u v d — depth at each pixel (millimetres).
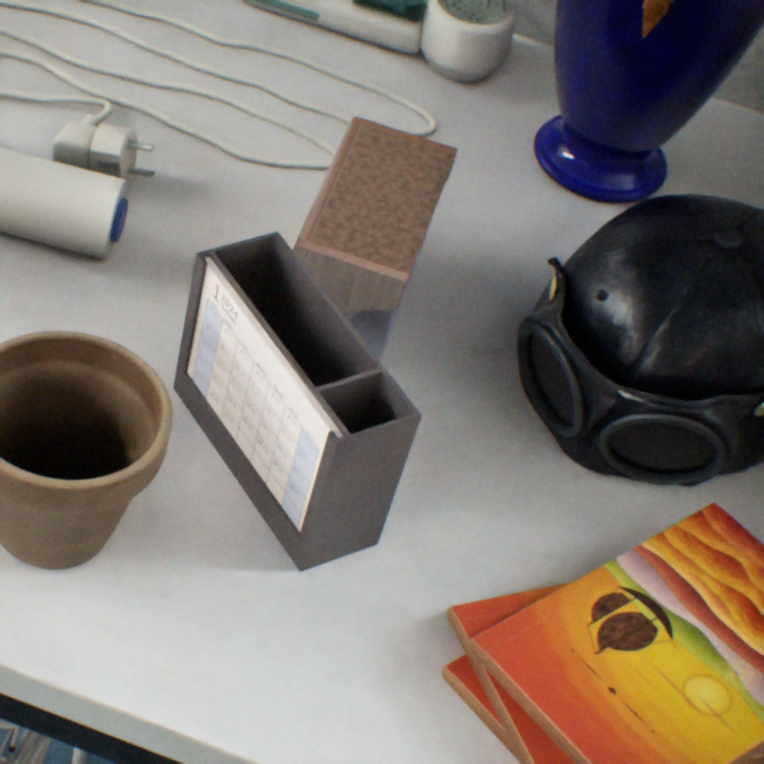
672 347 1147
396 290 1165
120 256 1267
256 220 1310
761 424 1172
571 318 1188
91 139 1298
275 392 1081
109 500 1014
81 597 1076
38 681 1037
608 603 1087
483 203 1355
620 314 1160
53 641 1053
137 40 1417
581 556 1148
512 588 1124
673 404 1129
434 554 1133
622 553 1154
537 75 1466
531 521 1161
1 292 1229
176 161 1340
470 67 1424
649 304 1152
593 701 1039
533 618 1072
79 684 1037
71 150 1296
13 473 999
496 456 1193
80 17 1426
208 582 1095
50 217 1230
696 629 1083
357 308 1183
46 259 1255
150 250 1275
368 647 1080
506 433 1208
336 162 1224
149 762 1082
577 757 1019
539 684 1042
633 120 1311
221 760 1028
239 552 1113
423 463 1180
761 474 1214
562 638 1065
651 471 1187
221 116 1380
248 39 1446
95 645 1055
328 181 1210
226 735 1028
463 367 1242
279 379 1072
